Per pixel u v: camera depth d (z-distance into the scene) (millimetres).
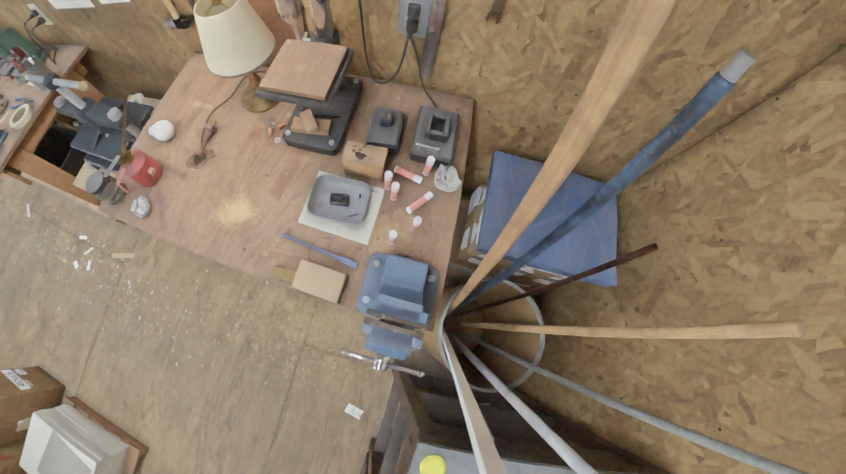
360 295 561
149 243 1578
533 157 894
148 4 731
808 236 280
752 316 348
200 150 736
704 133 536
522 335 926
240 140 739
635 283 695
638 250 462
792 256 301
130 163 624
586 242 761
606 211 794
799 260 288
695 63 415
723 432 319
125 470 1020
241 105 786
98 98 1183
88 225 1647
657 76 480
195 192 688
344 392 1235
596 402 678
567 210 803
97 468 868
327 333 1349
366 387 1239
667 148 276
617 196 872
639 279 683
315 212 643
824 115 269
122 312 1419
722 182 481
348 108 723
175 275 1495
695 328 366
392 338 428
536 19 493
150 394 1242
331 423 1180
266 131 745
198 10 537
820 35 245
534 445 533
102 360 1310
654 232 671
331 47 569
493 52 600
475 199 1083
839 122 243
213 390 1253
